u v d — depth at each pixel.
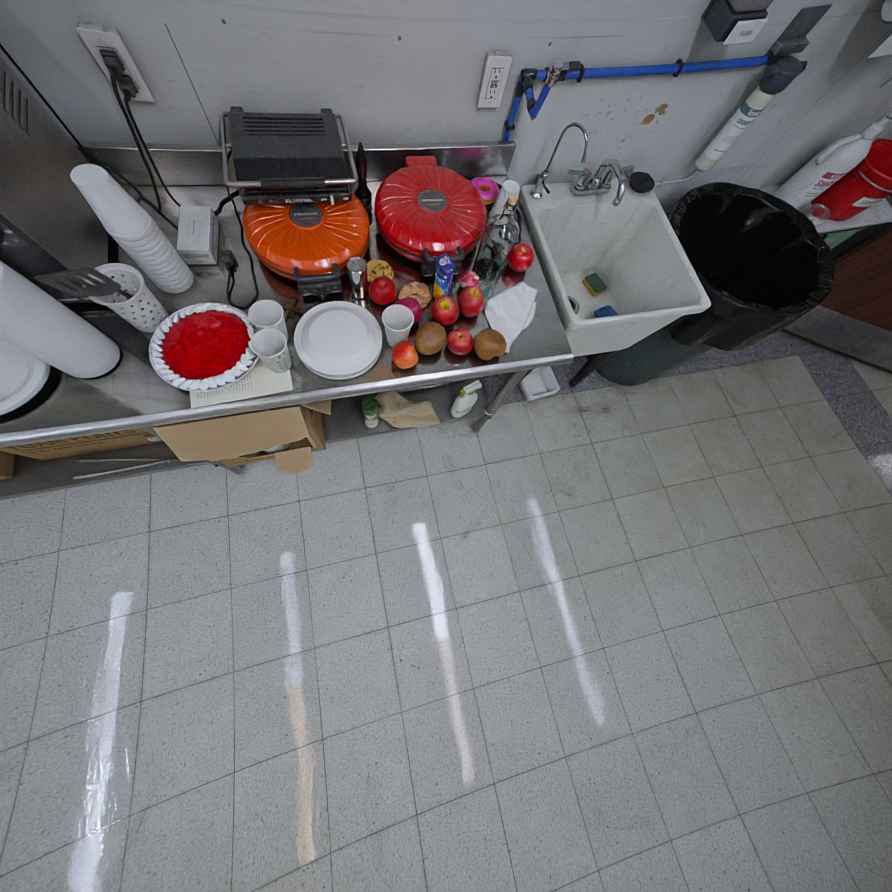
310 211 1.015
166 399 0.900
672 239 1.378
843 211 1.686
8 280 0.671
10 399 0.833
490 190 1.221
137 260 0.885
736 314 1.399
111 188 0.754
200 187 1.119
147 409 0.887
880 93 1.483
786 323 1.459
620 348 1.577
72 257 0.859
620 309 1.639
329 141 0.976
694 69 1.177
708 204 1.616
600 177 1.351
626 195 1.419
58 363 0.819
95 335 0.846
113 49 0.869
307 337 0.960
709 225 1.671
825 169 1.570
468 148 1.187
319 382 0.964
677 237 1.444
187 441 1.034
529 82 1.065
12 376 0.865
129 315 0.873
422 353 1.003
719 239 1.730
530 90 1.068
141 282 0.852
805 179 1.621
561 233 1.474
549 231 1.450
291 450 1.412
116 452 1.406
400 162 1.180
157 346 0.888
